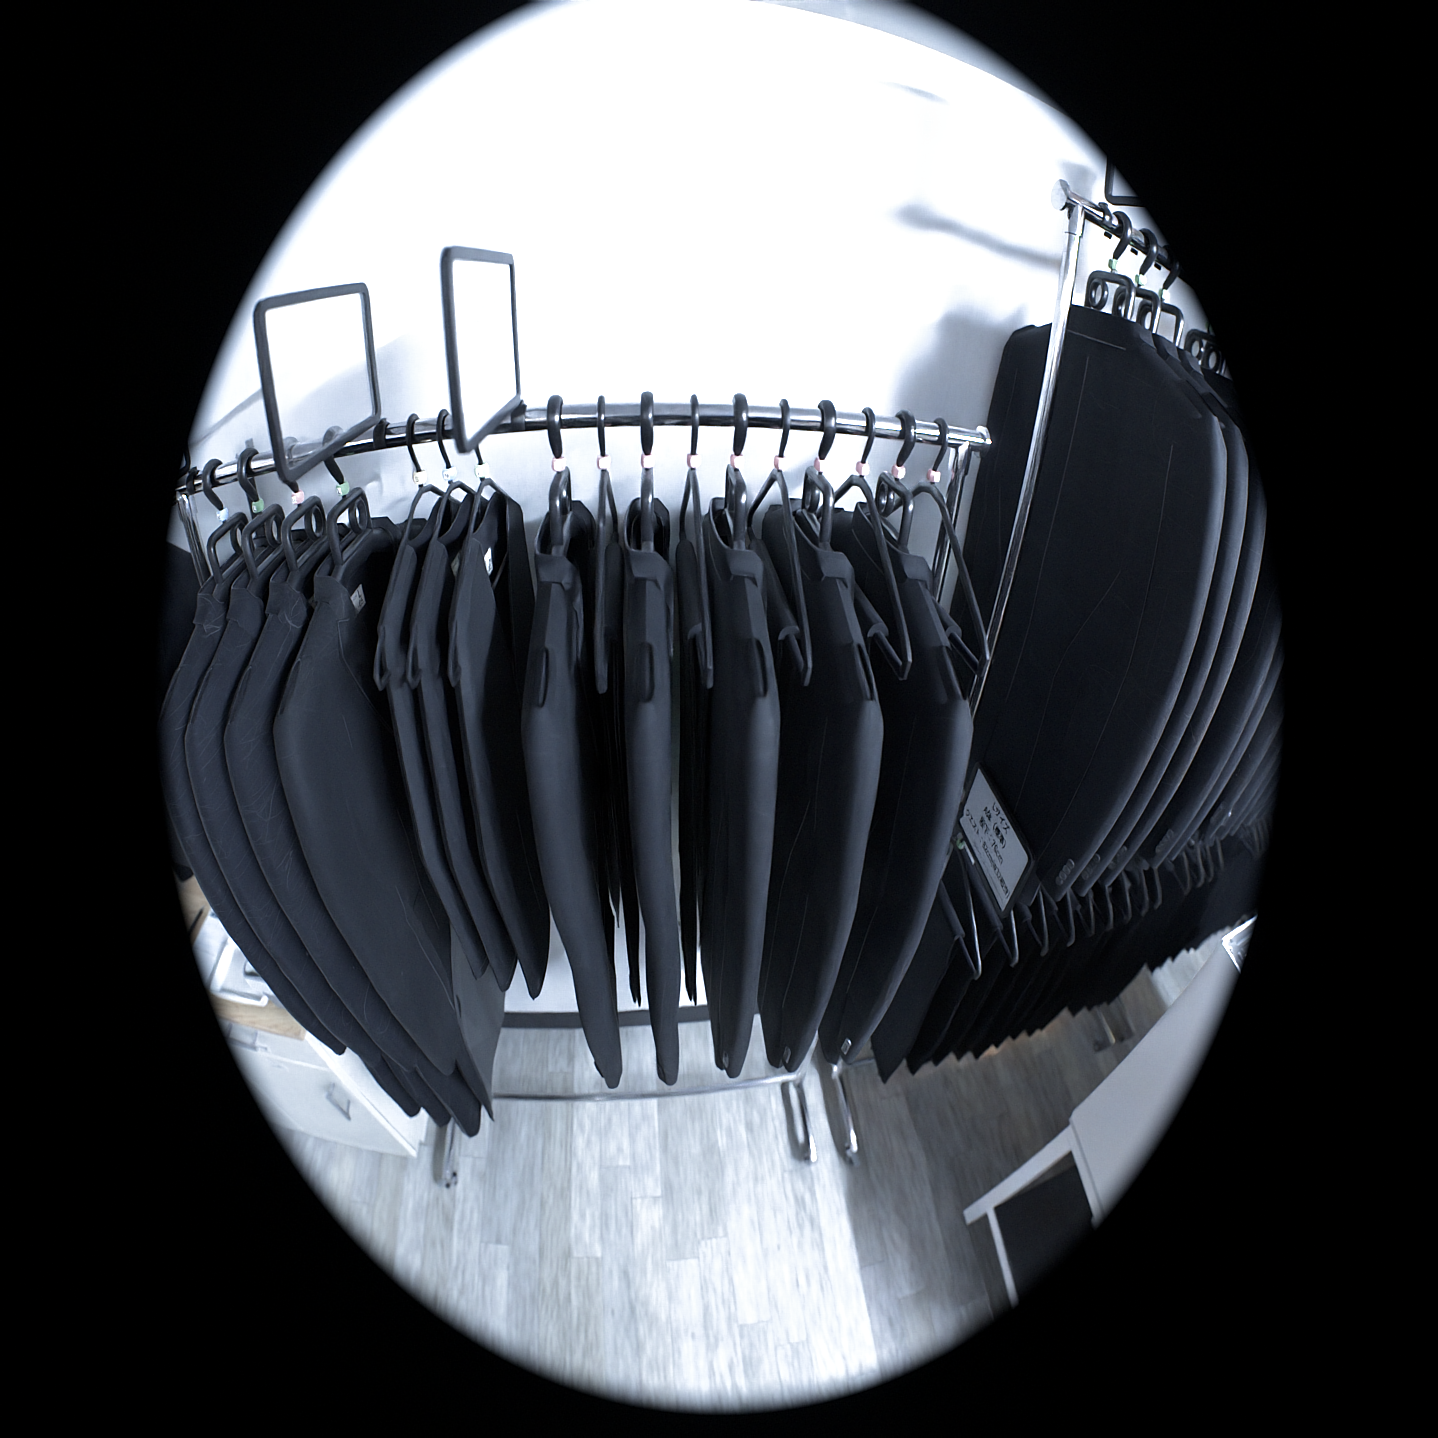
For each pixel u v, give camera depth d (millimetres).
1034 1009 1427
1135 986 1876
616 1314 1134
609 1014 759
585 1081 1670
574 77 600
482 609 597
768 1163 1506
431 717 556
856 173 722
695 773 729
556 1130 1531
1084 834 713
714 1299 1190
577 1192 1392
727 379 874
